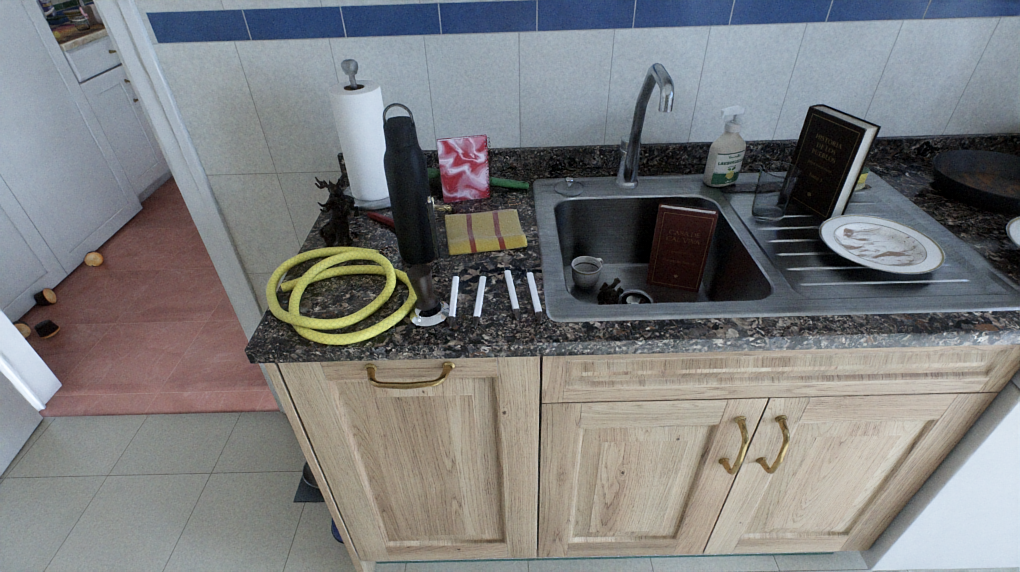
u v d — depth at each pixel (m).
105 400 1.891
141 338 2.153
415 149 0.826
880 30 1.088
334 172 1.275
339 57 1.113
